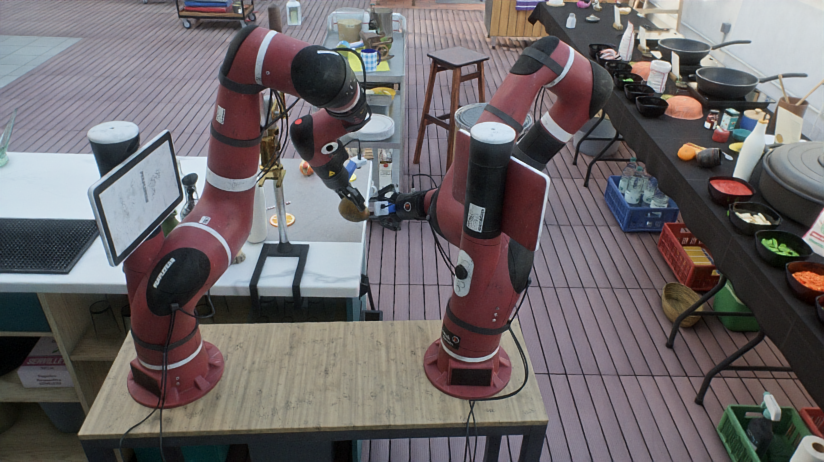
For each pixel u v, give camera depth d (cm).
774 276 195.0
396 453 222.3
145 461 211.0
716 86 310.1
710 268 299.3
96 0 797.0
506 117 133.2
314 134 149.9
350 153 366.2
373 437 130.2
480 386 135.9
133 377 134.0
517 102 132.8
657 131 291.9
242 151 121.5
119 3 786.8
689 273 302.5
